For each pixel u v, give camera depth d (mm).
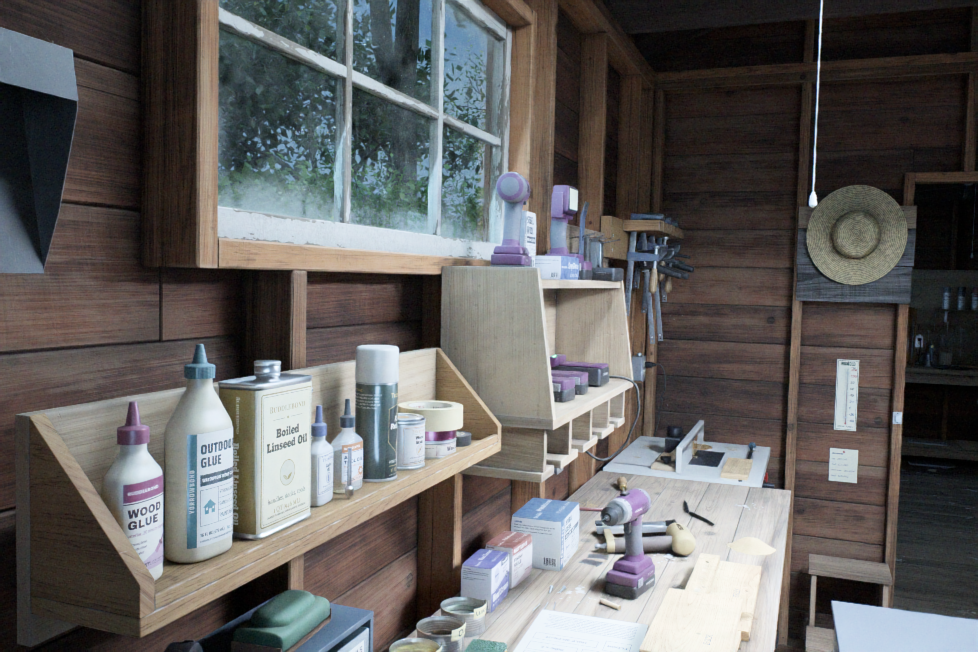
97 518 758
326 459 1123
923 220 7707
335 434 1289
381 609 1689
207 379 900
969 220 7575
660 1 3073
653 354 3762
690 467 3101
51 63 704
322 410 1252
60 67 713
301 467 1043
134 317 1042
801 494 3648
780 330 3648
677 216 3784
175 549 882
